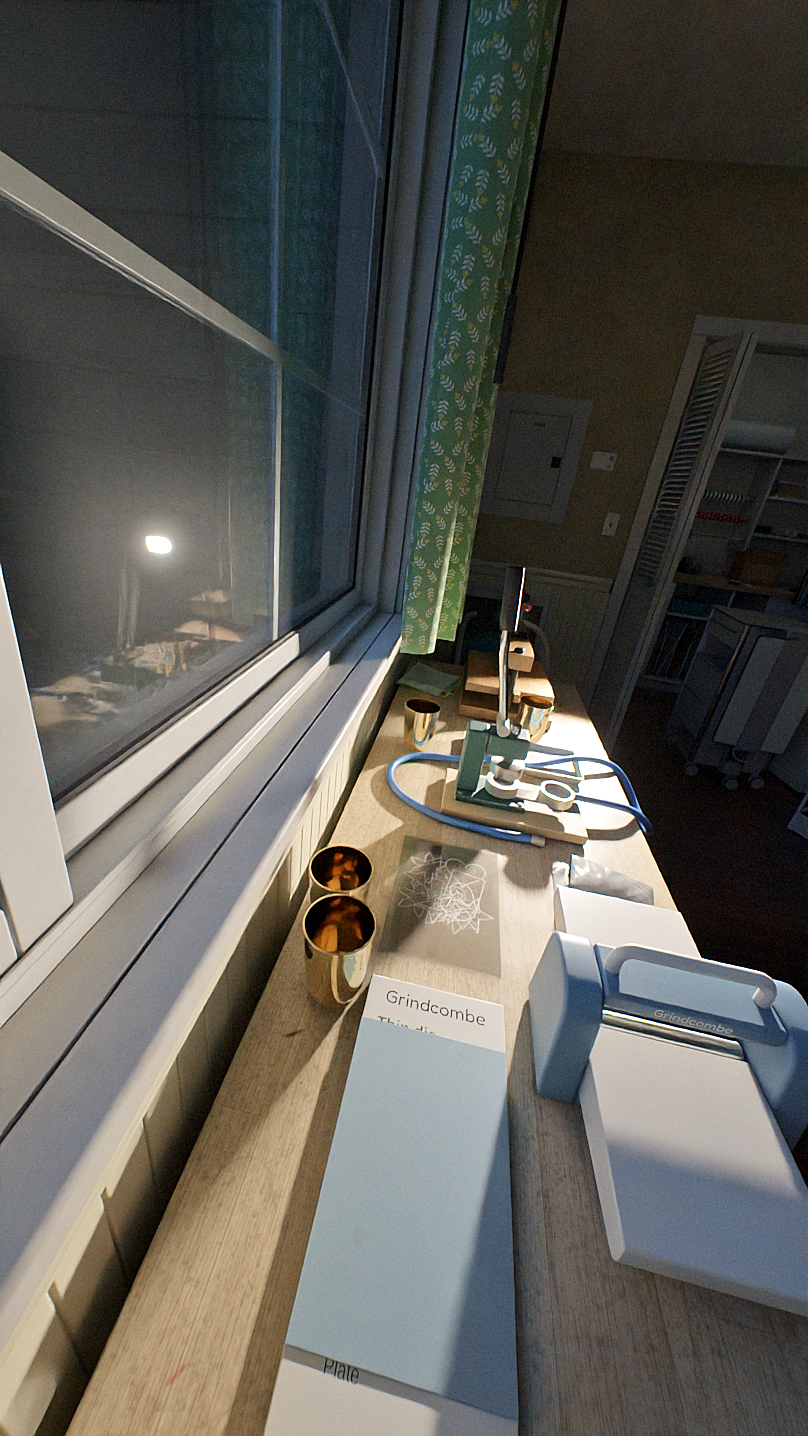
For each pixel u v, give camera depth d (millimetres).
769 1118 439
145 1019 279
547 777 1042
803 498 3579
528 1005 575
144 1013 282
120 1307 382
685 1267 346
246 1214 387
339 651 880
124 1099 245
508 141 650
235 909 356
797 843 2278
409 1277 357
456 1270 363
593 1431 316
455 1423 305
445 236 759
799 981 1577
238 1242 372
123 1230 364
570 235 2129
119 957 311
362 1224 380
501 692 831
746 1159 408
